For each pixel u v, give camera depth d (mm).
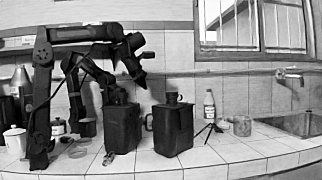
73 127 843
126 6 1033
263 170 522
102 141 742
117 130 587
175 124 565
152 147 663
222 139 720
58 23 999
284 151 553
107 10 1023
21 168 478
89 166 520
